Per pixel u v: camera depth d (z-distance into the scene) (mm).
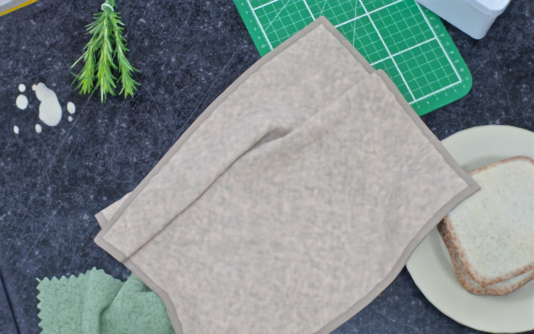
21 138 781
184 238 745
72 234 751
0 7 904
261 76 788
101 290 708
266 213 750
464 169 747
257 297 727
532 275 695
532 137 746
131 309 688
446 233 719
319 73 786
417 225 711
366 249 736
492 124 772
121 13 817
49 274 740
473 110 776
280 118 757
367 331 717
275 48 795
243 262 737
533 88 782
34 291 736
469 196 703
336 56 791
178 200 743
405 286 728
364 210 748
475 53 794
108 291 711
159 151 773
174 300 705
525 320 697
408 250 710
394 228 724
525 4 809
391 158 761
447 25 804
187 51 802
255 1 813
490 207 697
